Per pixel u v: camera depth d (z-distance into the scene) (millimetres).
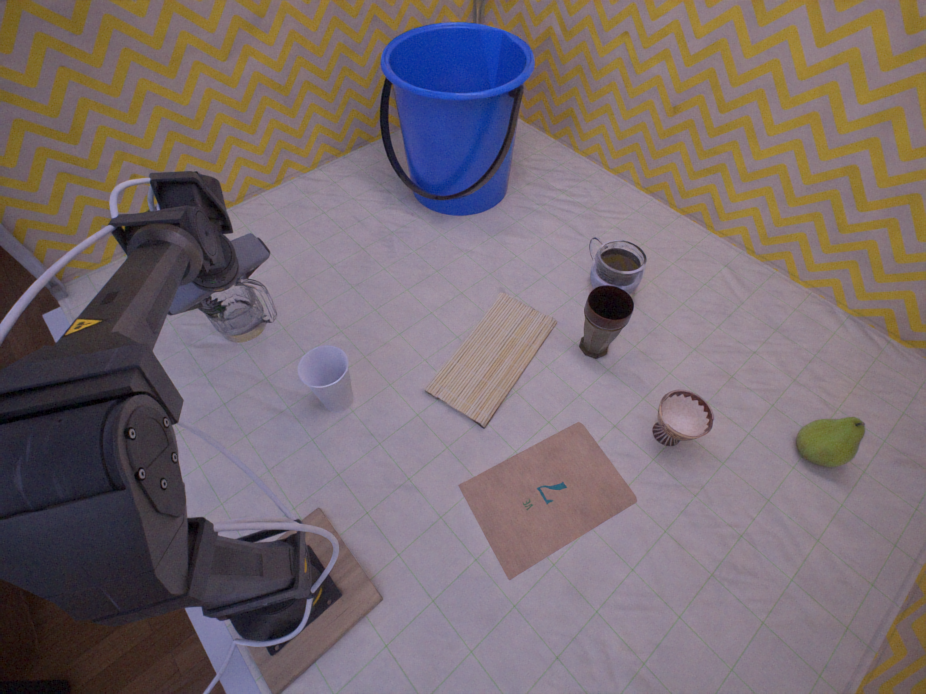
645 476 683
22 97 688
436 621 579
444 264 918
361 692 538
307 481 675
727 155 866
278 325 831
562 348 809
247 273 682
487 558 619
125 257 921
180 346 804
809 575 611
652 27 842
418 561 617
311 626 561
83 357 265
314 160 1071
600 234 970
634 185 1056
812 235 832
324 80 972
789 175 806
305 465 688
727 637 572
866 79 664
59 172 773
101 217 854
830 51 677
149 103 796
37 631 1348
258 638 514
